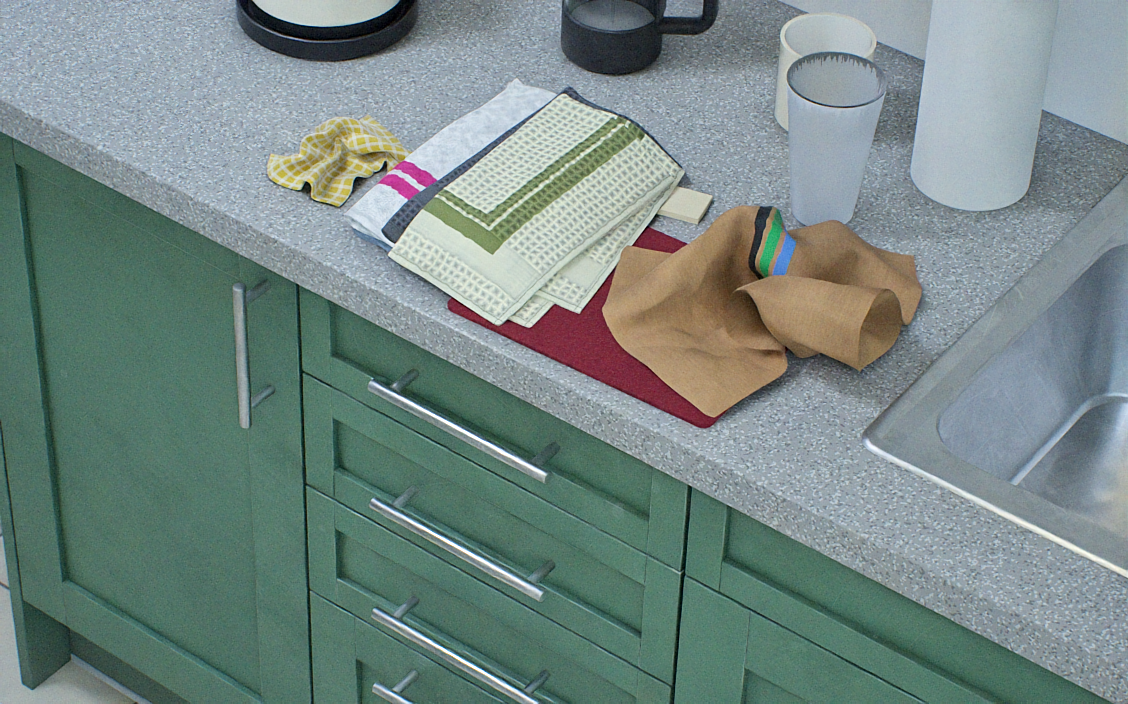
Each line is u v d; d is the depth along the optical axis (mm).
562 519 2509
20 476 3059
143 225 2676
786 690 2449
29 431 2999
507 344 2386
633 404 2331
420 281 2450
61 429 2972
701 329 2400
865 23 2773
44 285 2851
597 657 2581
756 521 2360
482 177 2488
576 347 2380
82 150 2604
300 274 2495
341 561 2774
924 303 2450
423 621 2738
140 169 2564
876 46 2765
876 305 2347
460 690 2746
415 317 2425
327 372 2614
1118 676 2120
